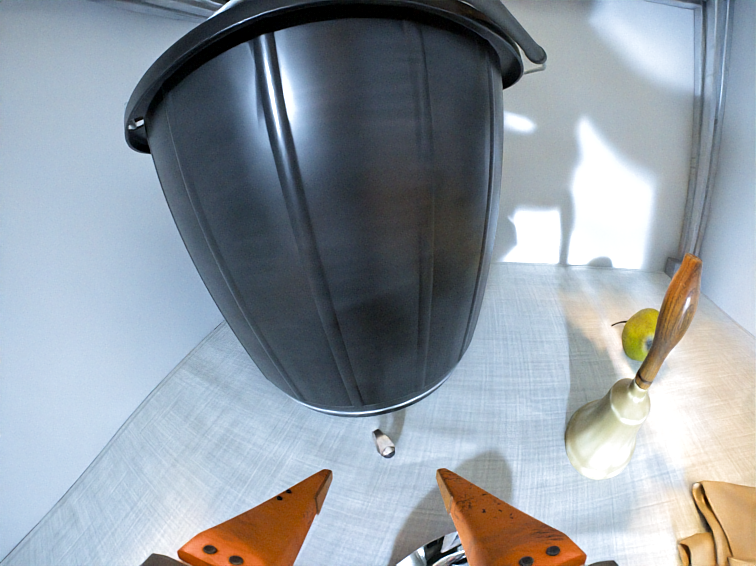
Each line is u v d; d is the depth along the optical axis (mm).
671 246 247
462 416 194
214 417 216
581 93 226
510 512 59
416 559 87
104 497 88
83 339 153
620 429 90
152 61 162
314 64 70
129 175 203
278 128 83
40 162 77
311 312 134
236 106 77
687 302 53
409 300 139
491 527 53
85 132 118
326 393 180
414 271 131
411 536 109
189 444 181
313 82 75
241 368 284
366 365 160
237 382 263
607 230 319
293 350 155
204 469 158
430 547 92
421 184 108
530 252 400
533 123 296
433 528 112
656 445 80
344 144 91
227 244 117
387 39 69
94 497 82
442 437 180
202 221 113
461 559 81
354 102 82
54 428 86
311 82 75
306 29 60
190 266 323
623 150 236
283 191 99
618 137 230
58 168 100
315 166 94
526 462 137
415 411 209
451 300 156
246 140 86
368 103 83
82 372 144
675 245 240
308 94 77
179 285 305
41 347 95
